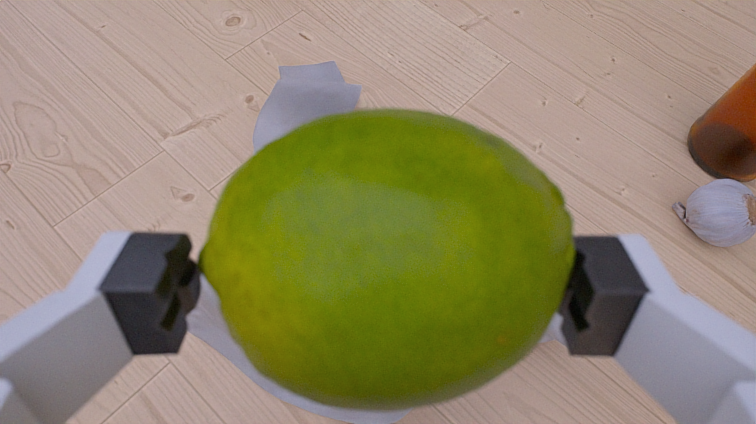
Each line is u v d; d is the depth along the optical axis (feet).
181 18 1.476
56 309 0.251
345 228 0.223
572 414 1.020
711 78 1.523
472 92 1.422
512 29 1.562
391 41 1.496
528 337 0.252
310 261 0.226
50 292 1.059
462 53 1.494
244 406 0.981
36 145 1.230
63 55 1.374
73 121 1.272
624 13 1.639
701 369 0.251
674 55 1.560
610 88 1.471
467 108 1.392
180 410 0.969
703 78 1.521
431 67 1.457
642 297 0.270
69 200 1.165
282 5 1.535
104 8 1.472
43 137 1.243
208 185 1.213
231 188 0.269
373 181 0.230
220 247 0.255
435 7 1.584
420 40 1.507
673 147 1.380
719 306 1.160
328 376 0.242
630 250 0.295
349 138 0.253
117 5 1.482
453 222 0.226
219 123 1.304
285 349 0.241
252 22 1.491
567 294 0.315
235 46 1.439
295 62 1.426
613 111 1.428
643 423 1.022
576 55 1.527
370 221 0.223
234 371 1.011
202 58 1.407
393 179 0.230
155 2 1.500
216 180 1.221
